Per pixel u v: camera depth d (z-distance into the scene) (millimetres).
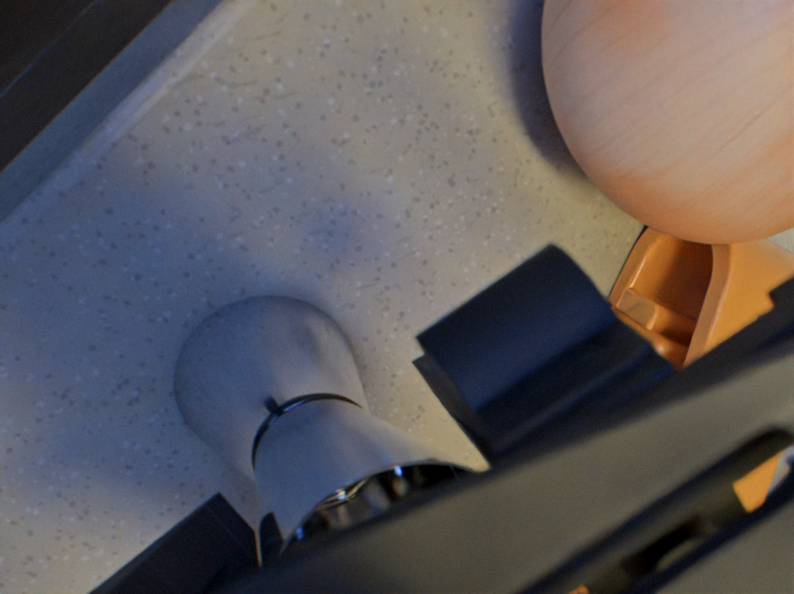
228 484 236
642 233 261
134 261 200
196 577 155
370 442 167
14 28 384
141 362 211
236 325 210
